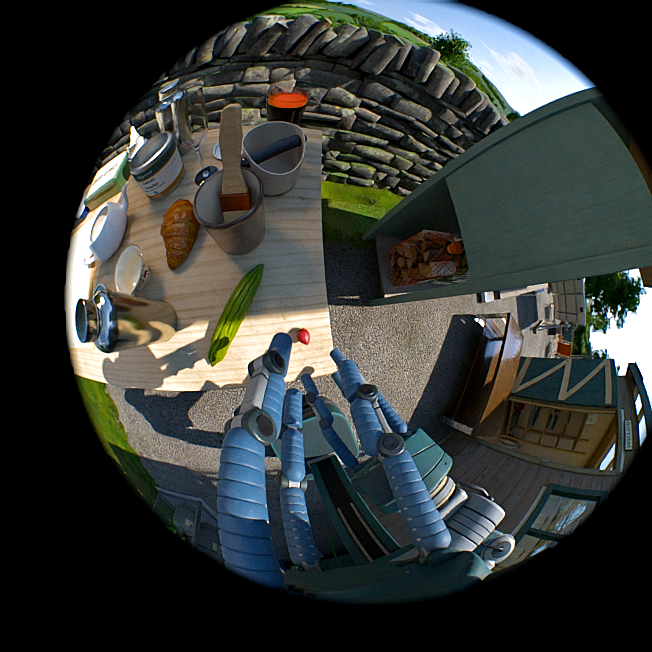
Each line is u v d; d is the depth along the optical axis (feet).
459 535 0.170
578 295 7.334
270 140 0.753
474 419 4.973
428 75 1.299
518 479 2.019
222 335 0.682
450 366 5.173
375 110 2.165
